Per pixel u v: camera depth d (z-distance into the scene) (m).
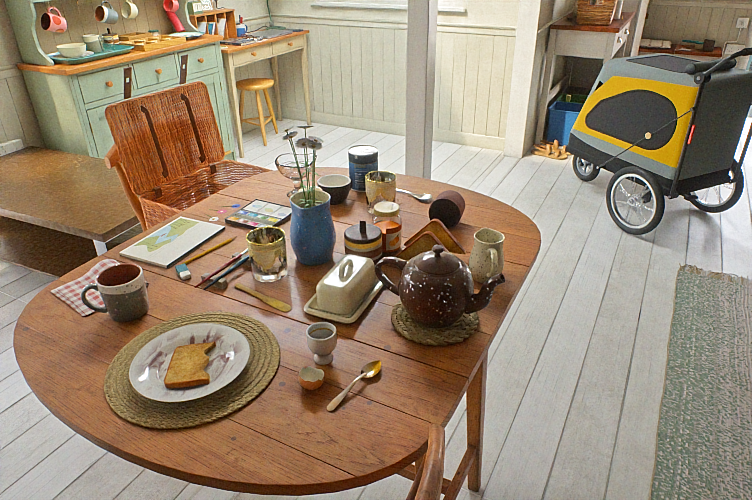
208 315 1.082
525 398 1.896
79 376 0.945
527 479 1.614
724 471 1.616
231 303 1.125
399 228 1.268
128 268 1.100
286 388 0.912
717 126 2.634
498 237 1.164
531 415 1.829
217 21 3.876
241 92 4.188
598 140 3.073
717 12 4.994
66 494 1.591
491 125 4.012
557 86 4.261
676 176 2.646
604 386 1.940
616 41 3.719
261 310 1.102
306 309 1.081
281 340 1.020
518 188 3.457
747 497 1.537
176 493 1.590
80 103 2.774
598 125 3.050
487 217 1.450
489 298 0.977
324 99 4.594
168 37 3.275
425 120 2.240
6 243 2.590
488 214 1.465
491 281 0.958
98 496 1.584
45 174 2.590
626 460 1.665
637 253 2.738
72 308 1.119
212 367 0.942
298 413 0.864
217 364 0.948
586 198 3.312
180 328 1.014
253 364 0.956
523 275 1.199
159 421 0.847
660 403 1.855
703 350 2.085
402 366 0.953
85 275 1.215
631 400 1.879
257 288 1.171
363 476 0.763
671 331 2.189
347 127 4.605
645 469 1.635
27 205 2.287
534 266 2.646
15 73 2.828
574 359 2.065
